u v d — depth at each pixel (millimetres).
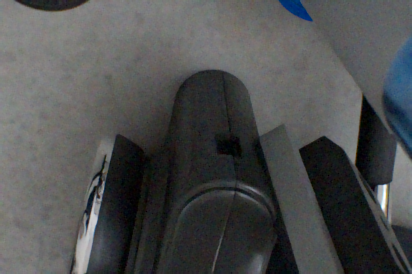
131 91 144
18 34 138
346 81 144
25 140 148
